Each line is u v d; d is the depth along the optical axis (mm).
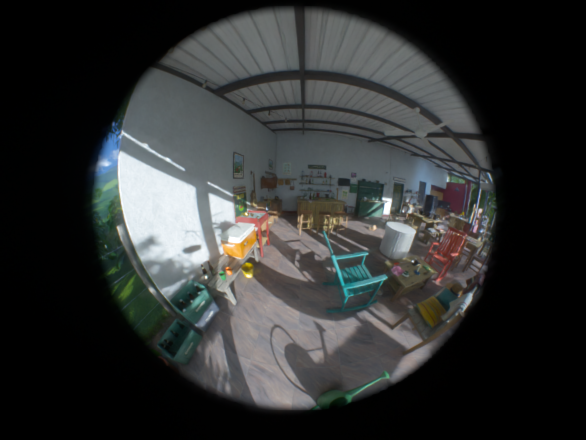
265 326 845
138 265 345
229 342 548
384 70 430
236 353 450
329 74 765
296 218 4874
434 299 368
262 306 1123
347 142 4587
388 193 4959
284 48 426
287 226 3972
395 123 1665
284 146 4904
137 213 367
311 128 3882
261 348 571
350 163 4832
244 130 2034
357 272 1259
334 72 750
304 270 1888
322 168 5004
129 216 289
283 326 869
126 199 260
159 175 568
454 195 3286
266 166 3868
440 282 745
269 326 853
